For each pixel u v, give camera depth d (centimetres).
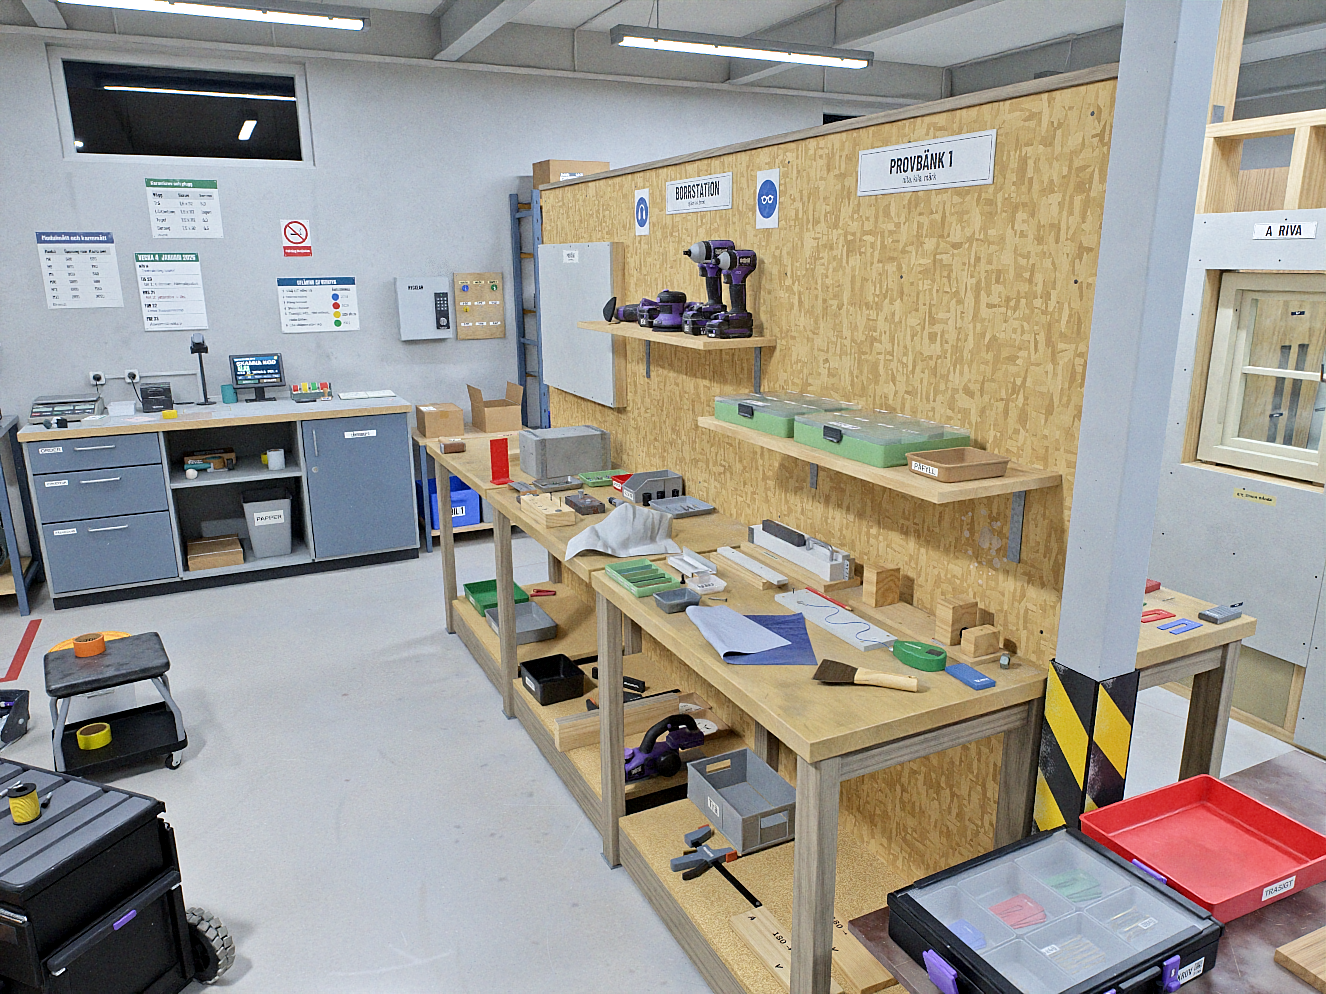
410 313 547.0
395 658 400.2
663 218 306.1
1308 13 470.8
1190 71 144.0
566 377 389.7
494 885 255.1
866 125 209.4
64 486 442.1
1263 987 137.0
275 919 242.6
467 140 548.6
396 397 529.4
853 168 216.9
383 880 257.5
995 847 194.8
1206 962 137.6
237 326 516.8
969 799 206.8
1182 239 151.7
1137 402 155.8
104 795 209.9
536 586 439.7
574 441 343.3
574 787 291.1
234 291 512.3
